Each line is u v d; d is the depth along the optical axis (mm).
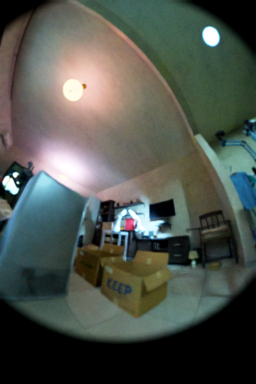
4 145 2488
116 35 878
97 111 2087
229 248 743
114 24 600
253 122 339
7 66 858
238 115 1349
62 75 1437
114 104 1929
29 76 1323
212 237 896
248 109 1109
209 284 332
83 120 2292
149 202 2866
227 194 895
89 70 1394
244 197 874
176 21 508
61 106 2001
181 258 1140
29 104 1890
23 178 1500
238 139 1484
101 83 1596
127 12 531
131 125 2283
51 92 1710
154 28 702
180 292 373
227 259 645
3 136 2144
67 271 418
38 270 290
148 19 591
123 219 3008
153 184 3130
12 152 3075
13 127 2482
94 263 705
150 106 1859
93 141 2795
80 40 929
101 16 499
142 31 780
